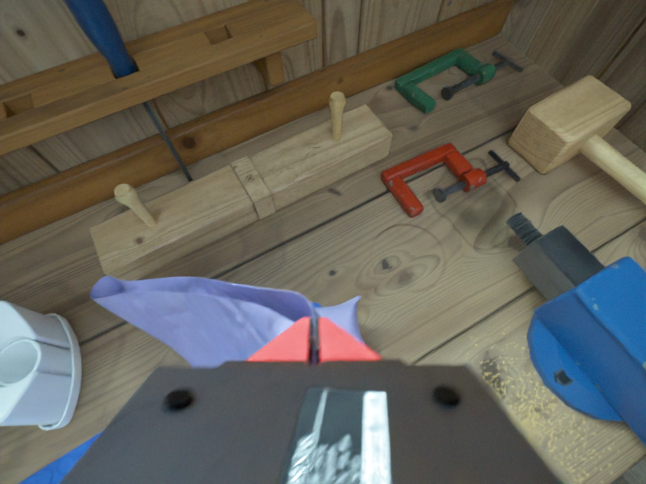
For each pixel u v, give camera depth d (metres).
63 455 0.360
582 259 0.360
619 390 0.340
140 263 0.422
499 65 0.582
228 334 0.251
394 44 0.542
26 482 0.351
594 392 0.365
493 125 0.548
